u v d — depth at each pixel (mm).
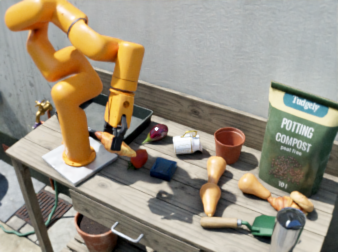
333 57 1214
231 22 1340
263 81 1394
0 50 2099
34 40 1303
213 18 1367
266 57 1340
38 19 1185
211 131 1598
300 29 1226
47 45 1311
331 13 1146
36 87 2091
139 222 1272
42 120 2218
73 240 2009
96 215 1386
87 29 1120
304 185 1293
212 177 1356
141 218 1255
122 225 1331
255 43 1335
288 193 1340
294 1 1189
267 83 1389
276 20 1253
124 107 1152
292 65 1305
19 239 2199
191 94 1587
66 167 1417
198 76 1526
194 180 1397
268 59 1340
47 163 1451
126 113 1147
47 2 1186
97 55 1111
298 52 1270
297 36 1244
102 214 1361
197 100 1555
